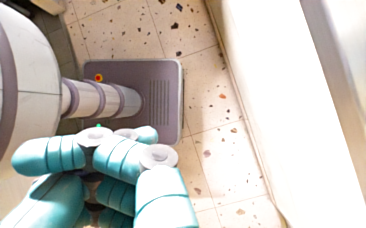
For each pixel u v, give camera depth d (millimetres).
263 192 1104
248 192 1115
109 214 133
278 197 937
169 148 114
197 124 1135
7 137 194
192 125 1139
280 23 428
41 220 85
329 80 162
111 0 1168
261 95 706
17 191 575
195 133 1138
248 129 1082
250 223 1121
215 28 1064
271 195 1048
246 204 1119
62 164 99
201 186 1148
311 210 594
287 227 1074
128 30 1162
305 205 630
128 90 753
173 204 73
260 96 720
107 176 123
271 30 477
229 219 1135
